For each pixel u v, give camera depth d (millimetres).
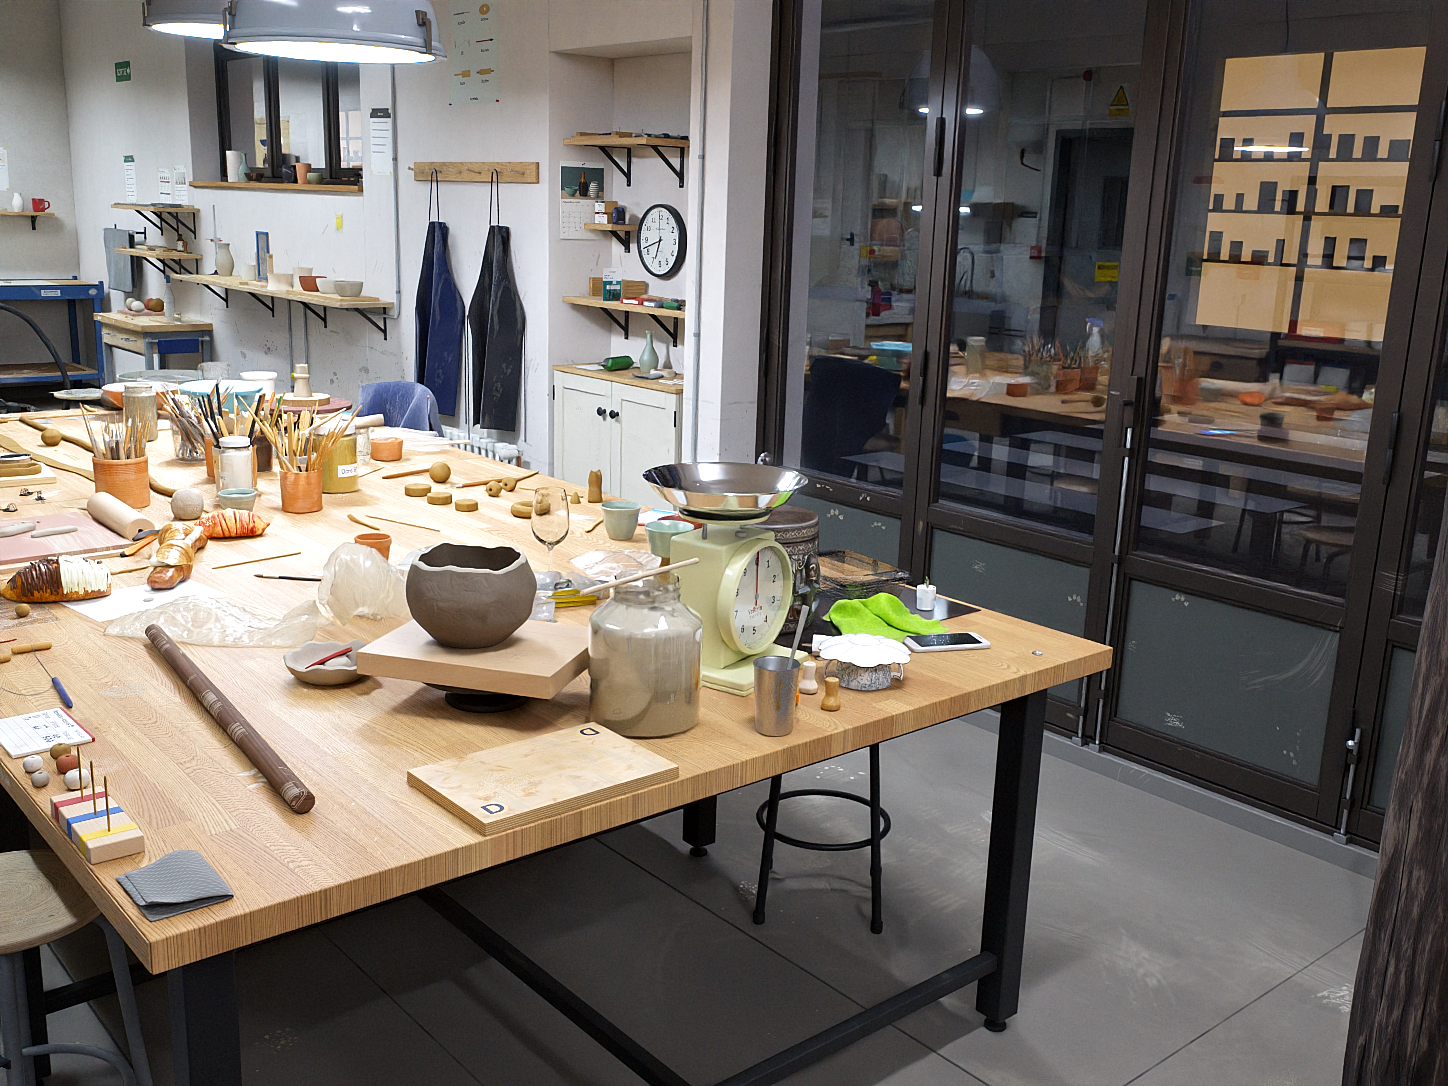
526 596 2060
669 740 1995
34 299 9423
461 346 6108
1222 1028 2739
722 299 4721
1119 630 3886
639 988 2807
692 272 4824
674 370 5361
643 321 5584
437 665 2008
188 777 1816
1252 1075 2592
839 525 4710
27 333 10056
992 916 2647
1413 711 795
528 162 5476
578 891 3191
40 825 1720
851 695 2204
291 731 1981
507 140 5608
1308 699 3497
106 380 8793
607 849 3402
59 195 10006
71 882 2041
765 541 2225
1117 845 3518
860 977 2875
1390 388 3220
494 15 5558
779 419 4858
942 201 4159
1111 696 3931
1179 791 3768
